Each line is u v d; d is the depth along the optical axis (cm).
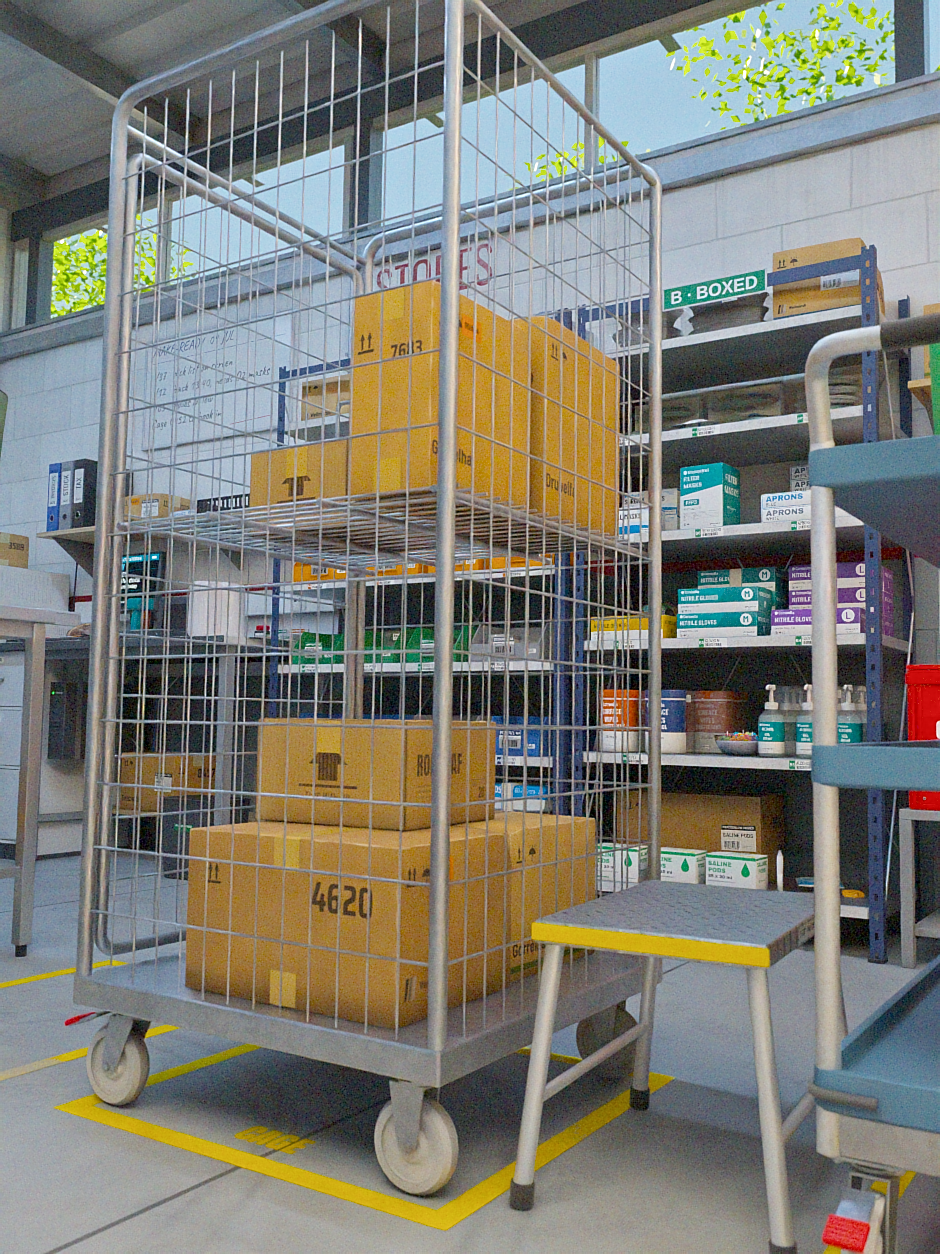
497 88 161.7
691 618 329.0
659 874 198.5
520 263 426.5
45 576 536.9
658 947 137.1
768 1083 130.3
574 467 178.6
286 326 488.0
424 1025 152.0
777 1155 128.8
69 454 564.0
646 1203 145.2
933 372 127.0
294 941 159.8
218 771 406.3
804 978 274.3
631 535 340.1
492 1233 136.1
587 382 194.0
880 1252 117.0
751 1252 132.3
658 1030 226.3
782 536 323.6
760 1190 149.8
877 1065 130.8
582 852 197.6
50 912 347.7
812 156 368.0
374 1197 145.6
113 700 183.5
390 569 389.5
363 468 161.0
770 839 339.5
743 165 377.0
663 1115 177.6
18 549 541.7
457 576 148.8
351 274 240.3
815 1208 144.5
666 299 339.3
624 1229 137.7
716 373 361.9
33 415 582.4
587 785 178.6
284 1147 162.0
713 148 387.2
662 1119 175.9
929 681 291.0
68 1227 135.9
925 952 307.9
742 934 137.5
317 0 445.6
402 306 159.2
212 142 528.2
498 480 169.0
